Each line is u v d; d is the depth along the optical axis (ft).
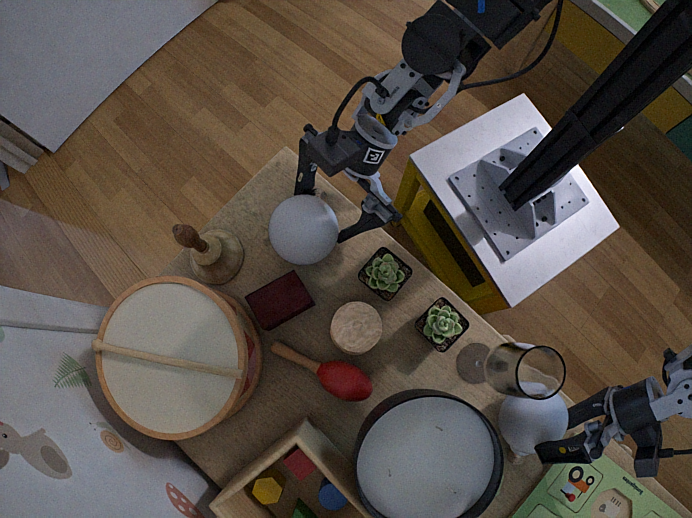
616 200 4.362
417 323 1.808
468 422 1.467
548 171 2.151
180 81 4.616
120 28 3.970
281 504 1.751
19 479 0.923
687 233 4.297
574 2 3.238
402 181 3.200
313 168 1.909
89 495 1.116
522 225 2.647
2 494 0.842
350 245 2.015
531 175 2.271
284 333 1.932
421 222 3.779
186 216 4.286
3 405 1.093
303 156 1.848
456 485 1.420
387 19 4.797
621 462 1.803
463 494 1.413
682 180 4.432
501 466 1.353
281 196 2.061
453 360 1.912
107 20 3.745
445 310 1.764
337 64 4.654
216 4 4.857
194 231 1.573
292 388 1.883
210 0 4.731
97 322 2.223
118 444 1.512
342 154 1.452
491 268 2.624
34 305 1.713
